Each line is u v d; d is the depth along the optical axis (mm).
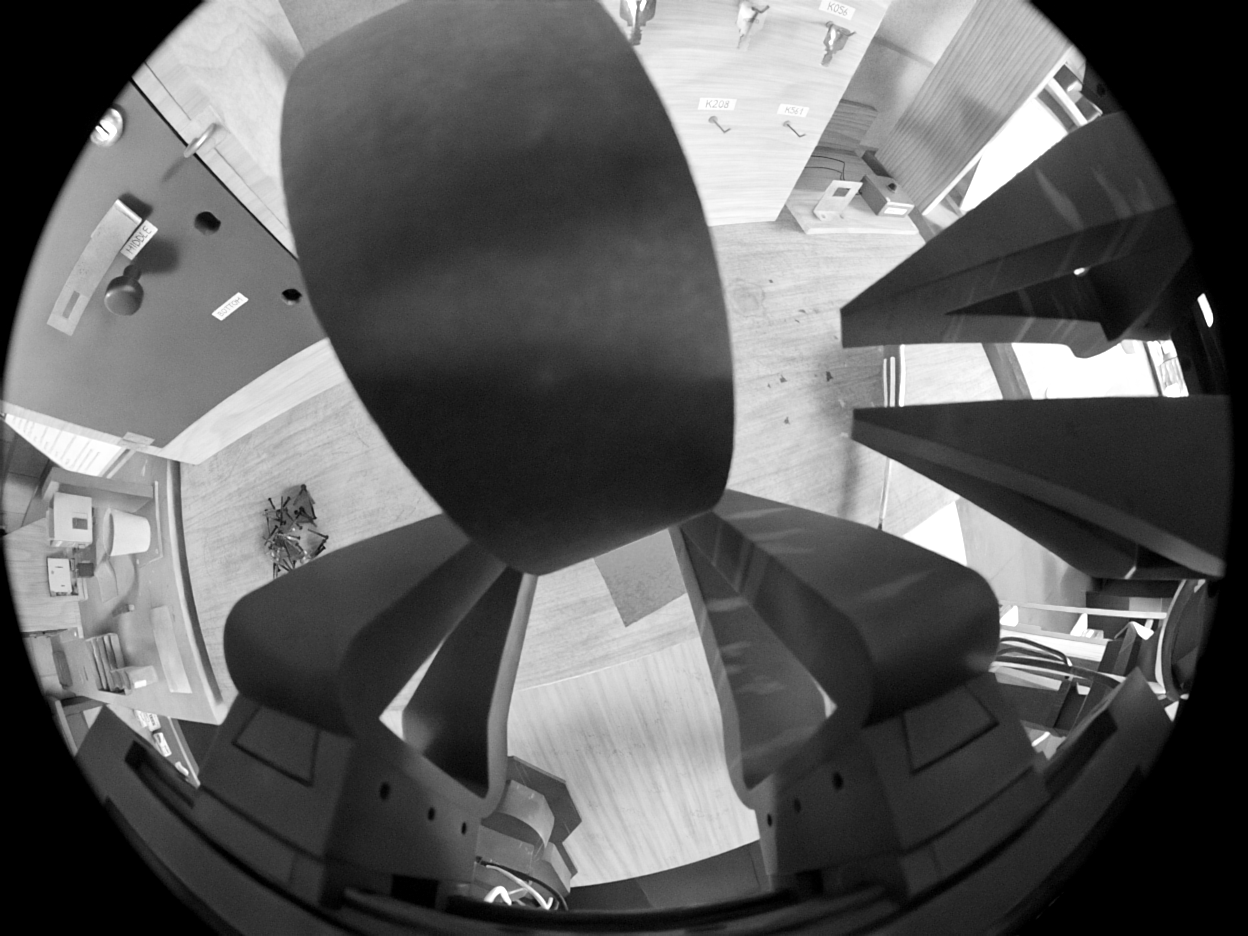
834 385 345
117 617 234
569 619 299
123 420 152
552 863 342
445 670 57
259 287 165
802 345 351
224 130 61
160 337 131
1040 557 1240
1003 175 335
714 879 941
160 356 143
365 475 311
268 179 104
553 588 303
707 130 233
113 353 101
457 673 57
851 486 328
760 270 365
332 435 316
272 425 314
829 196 346
